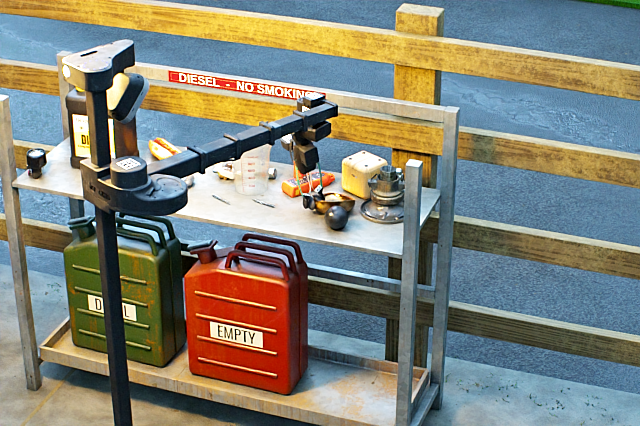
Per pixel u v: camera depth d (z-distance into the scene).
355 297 4.214
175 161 3.161
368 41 3.799
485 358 4.439
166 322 4.125
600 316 4.670
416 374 4.134
